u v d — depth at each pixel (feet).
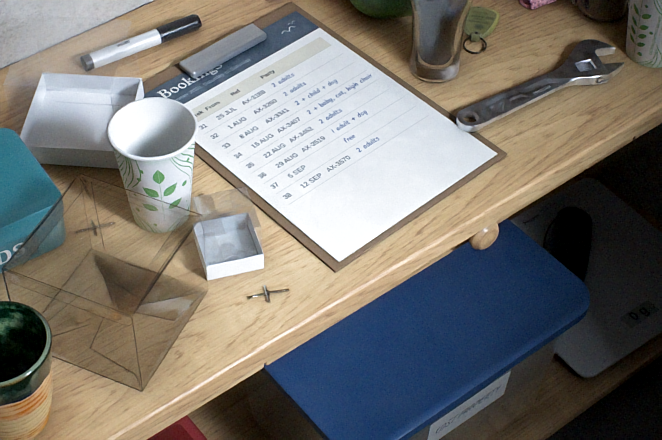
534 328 5.569
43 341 3.370
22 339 3.450
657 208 7.423
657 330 6.448
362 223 4.008
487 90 4.458
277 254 3.939
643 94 4.447
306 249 3.953
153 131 3.964
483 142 4.266
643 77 4.508
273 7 4.770
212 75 4.485
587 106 4.404
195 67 4.468
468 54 4.590
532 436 6.110
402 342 5.515
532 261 5.832
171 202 3.895
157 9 4.760
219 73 4.492
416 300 5.674
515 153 4.245
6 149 3.979
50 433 3.495
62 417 3.530
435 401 5.305
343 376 5.392
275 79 4.472
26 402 3.307
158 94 4.416
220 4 4.781
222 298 3.820
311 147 4.240
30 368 3.237
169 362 3.659
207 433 6.115
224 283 3.859
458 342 5.516
